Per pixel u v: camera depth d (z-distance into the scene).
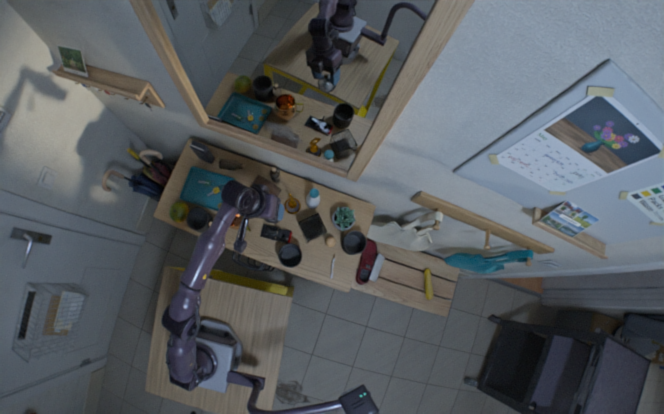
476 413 1.893
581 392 1.017
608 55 0.255
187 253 1.882
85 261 1.255
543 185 0.576
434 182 0.809
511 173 0.592
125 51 0.615
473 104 0.463
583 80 0.304
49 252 0.972
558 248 0.915
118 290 1.652
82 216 1.161
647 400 2.125
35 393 0.889
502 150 0.531
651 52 0.213
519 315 2.123
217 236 0.535
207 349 0.830
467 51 0.365
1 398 0.667
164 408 1.604
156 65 0.654
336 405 0.631
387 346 1.936
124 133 1.305
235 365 0.966
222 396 0.967
